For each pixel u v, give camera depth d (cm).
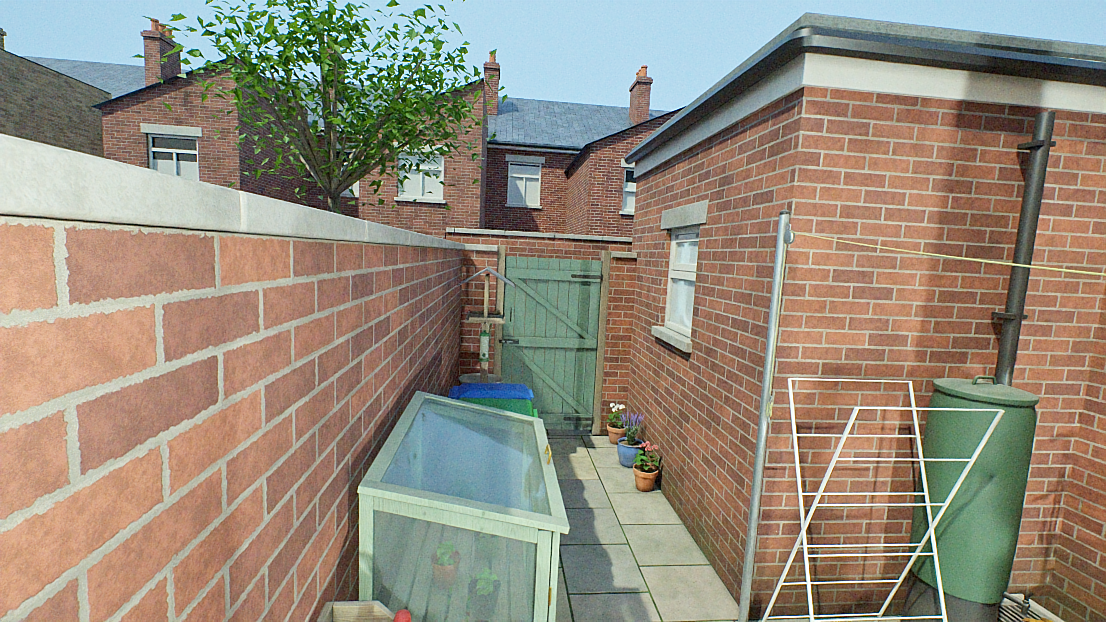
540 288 481.8
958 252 239.9
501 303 477.4
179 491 56.6
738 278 276.7
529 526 120.0
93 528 44.5
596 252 612.1
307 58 607.5
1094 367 253.9
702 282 325.6
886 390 244.9
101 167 41.4
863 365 241.9
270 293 77.3
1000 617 256.4
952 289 242.0
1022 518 262.6
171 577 55.7
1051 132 225.3
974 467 213.5
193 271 57.7
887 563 257.2
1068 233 245.0
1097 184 243.4
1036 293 247.1
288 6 671.6
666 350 389.8
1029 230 230.6
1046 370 253.2
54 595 40.8
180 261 55.2
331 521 111.1
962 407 216.5
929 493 228.5
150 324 50.9
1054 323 250.3
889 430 247.8
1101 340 251.3
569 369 494.8
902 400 246.5
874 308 238.8
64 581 41.7
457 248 386.6
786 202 232.7
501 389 329.9
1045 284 247.1
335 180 727.2
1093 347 254.4
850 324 238.5
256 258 72.4
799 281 233.1
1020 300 234.1
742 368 268.4
